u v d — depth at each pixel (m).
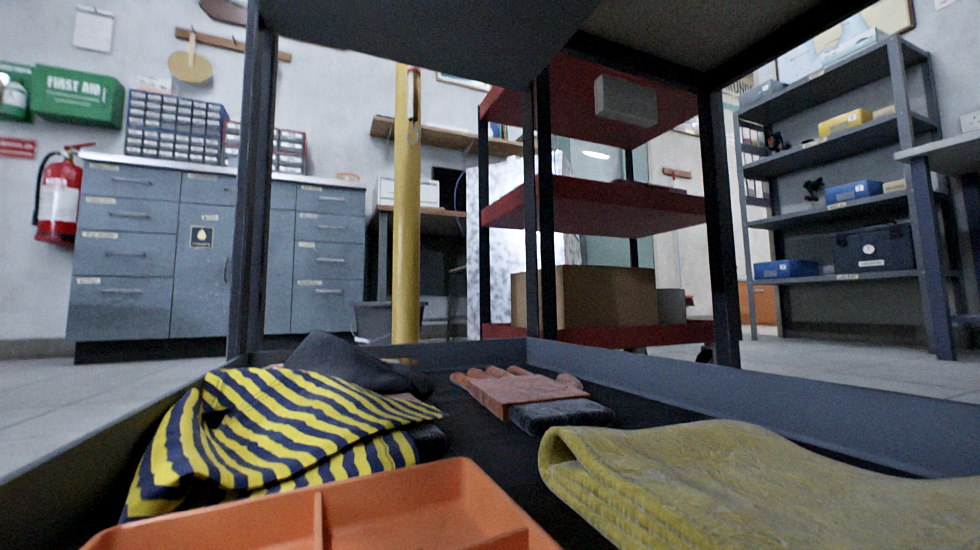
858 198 1.819
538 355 0.563
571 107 1.081
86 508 0.153
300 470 0.182
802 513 0.137
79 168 1.850
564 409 0.282
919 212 1.458
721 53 0.848
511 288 1.067
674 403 0.337
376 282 2.458
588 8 0.461
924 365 1.291
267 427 0.248
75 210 1.821
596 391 0.392
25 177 1.858
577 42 0.761
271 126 0.519
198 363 1.595
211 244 1.782
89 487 0.155
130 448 0.186
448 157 2.783
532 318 0.591
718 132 0.902
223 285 1.785
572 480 0.168
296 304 1.901
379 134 2.548
